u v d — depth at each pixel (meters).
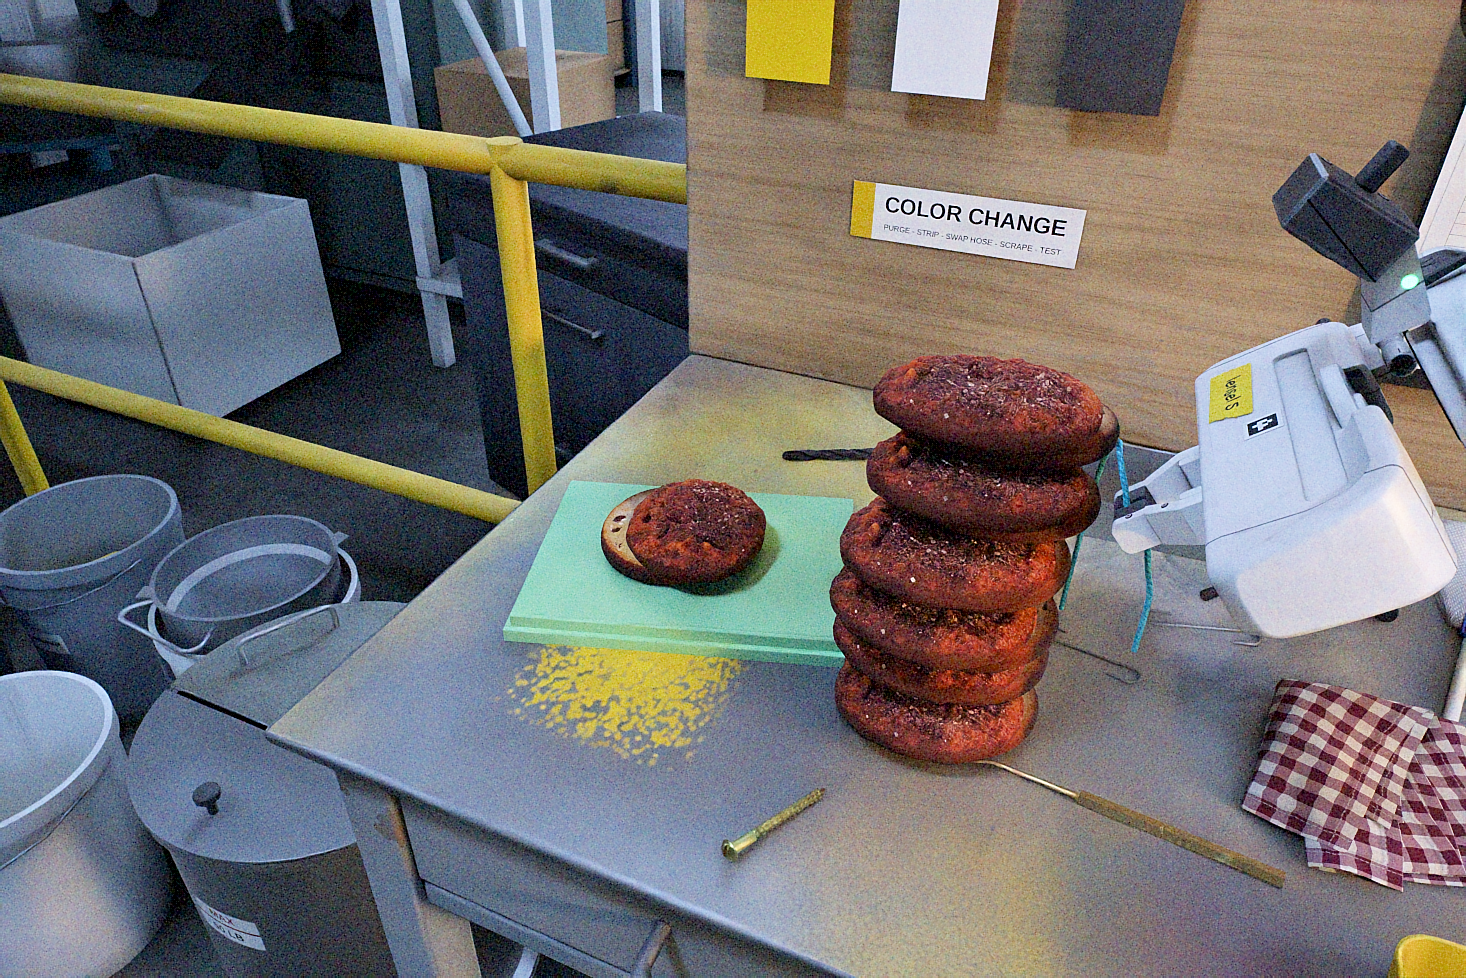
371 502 2.399
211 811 0.983
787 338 0.981
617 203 1.651
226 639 1.423
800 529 0.741
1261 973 0.469
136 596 1.525
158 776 1.026
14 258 2.510
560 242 1.742
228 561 1.618
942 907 0.496
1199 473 0.465
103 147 4.355
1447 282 0.388
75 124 3.896
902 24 0.772
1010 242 0.842
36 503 1.768
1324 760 0.552
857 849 0.525
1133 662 0.650
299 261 2.765
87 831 1.276
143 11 3.053
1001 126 0.800
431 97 2.881
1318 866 0.516
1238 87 0.720
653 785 0.560
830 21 0.793
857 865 0.517
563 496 0.792
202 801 0.964
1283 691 0.600
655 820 0.540
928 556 0.487
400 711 0.606
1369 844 0.516
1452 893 0.507
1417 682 0.637
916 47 0.776
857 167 0.866
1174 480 0.474
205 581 1.581
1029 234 0.832
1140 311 0.827
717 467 0.850
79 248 2.389
